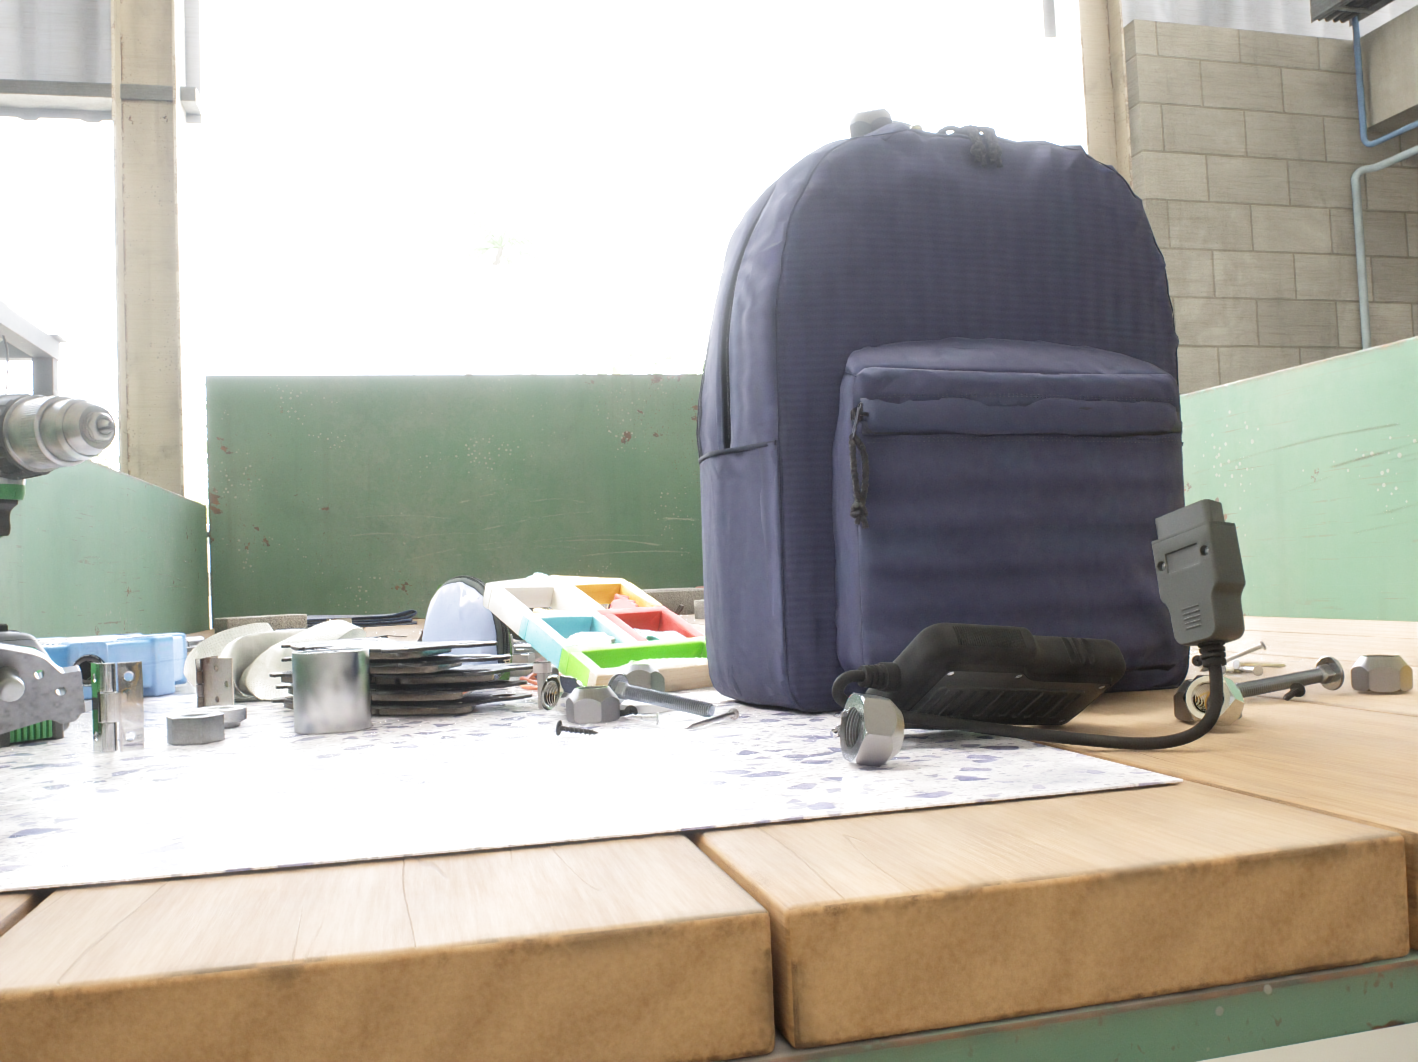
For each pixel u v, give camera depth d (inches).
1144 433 29.41
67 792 21.67
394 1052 11.72
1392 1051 14.51
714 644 32.17
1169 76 190.69
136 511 94.57
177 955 11.85
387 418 132.69
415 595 132.63
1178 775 19.58
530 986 12.07
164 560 104.71
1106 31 192.40
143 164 156.29
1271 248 194.01
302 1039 11.52
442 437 134.05
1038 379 28.52
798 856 15.02
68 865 15.66
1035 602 28.01
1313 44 197.87
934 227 29.89
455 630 40.81
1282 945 14.23
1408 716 24.74
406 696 32.10
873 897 13.06
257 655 40.31
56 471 73.27
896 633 27.48
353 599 131.01
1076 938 13.57
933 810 17.49
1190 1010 13.89
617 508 138.53
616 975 12.28
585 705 29.06
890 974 13.01
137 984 11.20
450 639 40.93
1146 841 14.97
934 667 22.48
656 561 139.38
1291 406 62.86
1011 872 13.78
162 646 42.28
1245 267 192.63
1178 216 189.96
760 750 23.55
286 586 129.37
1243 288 192.36
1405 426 55.56
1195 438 70.76
